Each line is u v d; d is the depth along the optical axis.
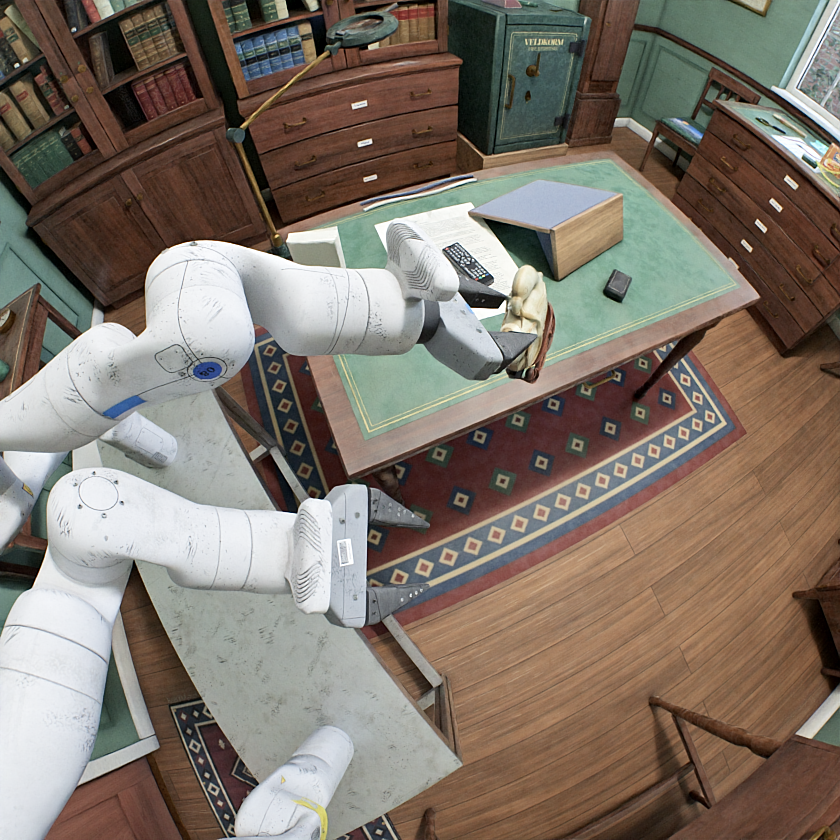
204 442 0.846
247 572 0.276
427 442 0.769
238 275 0.249
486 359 0.340
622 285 0.892
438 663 1.232
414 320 0.312
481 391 0.810
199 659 0.649
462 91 1.877
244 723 0.598
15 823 0.067
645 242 0.997
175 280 0.205
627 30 1.671
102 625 0.172
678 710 0.934
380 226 1.030
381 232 1.019
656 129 2.041
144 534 0.218
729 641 1.171
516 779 1.035
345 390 0.821
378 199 1.077
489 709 1.155
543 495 1.466
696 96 1.958
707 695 1.092
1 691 0.100
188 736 1.088
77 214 1.355
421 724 0.603
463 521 1.438
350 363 0.847
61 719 0.113
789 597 1.206
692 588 1.279
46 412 0.201
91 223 1.434
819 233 1.179
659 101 2.277
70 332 1.222
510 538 1.404
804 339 1.592
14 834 0.064
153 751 1.047
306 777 0.410
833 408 1.561
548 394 0.809
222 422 0.865
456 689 1.191
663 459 1.501
